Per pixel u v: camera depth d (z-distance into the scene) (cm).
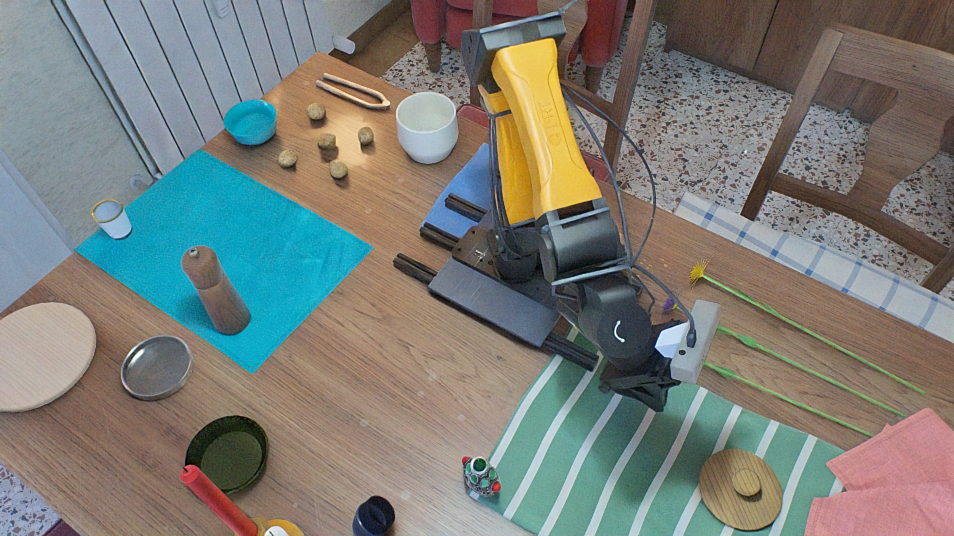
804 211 217.8
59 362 106.2
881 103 225.2
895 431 97.8
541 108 75.8
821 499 92.4
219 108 207.8
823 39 125.8
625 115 159.7
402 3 273.9
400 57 263.1
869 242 210.6
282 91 140.9
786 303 110.6
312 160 130.1
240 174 128.4
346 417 101.5
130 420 102.0
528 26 79.6
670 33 251.4
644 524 92.0
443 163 128.9
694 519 92.2
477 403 102.3
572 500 93.9
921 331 107.3
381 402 102.7
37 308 111.8
